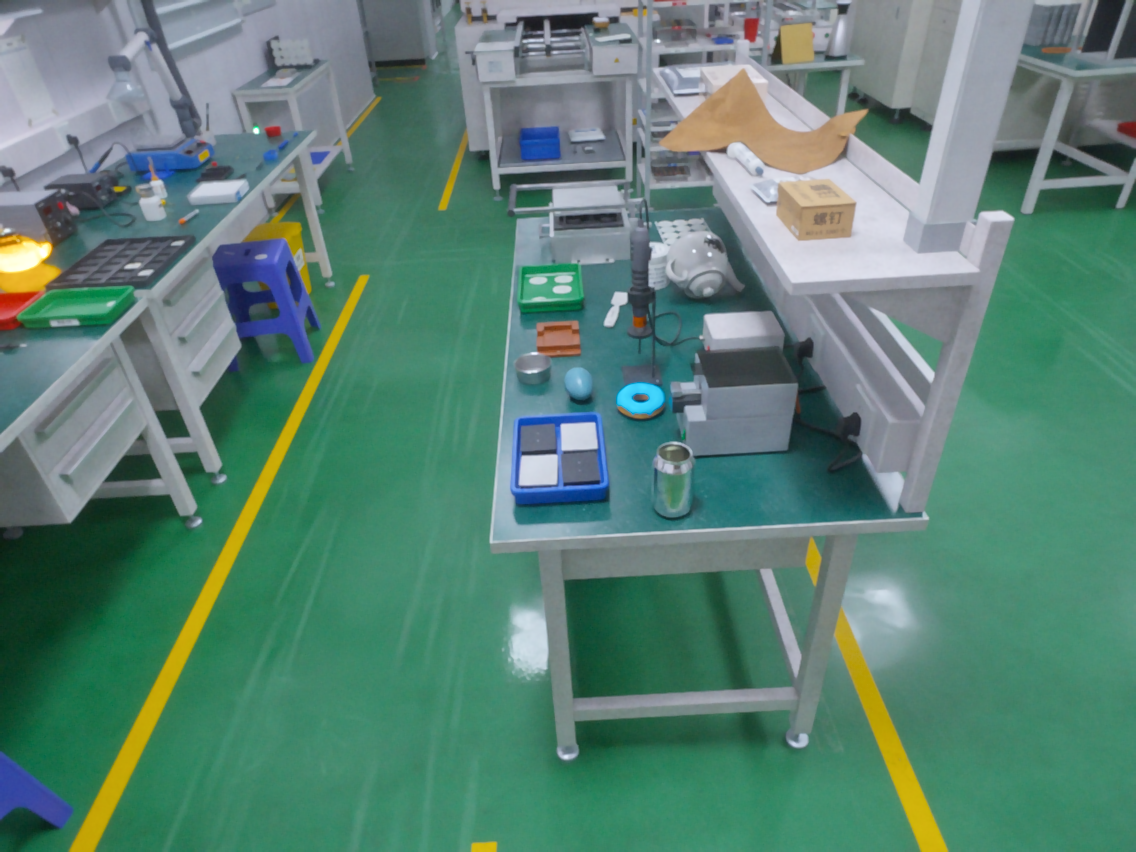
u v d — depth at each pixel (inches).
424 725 69.29
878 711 68.34
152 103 139.93
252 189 109.79
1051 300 132.67
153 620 81.41
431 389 117.98
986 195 178.00
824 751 65.43
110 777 66.73
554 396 59.92
